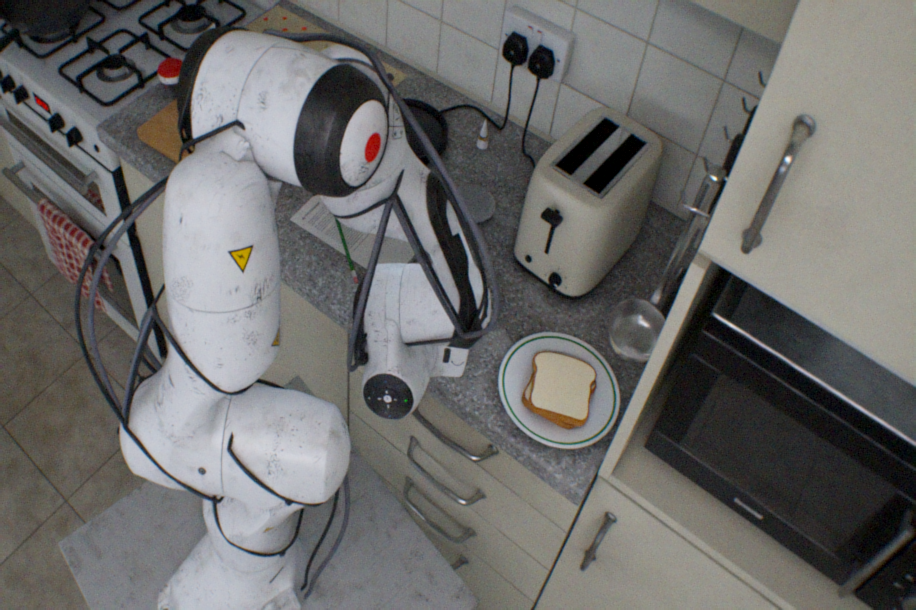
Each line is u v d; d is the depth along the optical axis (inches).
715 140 52.67
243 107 25.65
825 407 33.94
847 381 34.72
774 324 36.77
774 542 41.08
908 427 33.14
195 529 43.95
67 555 42.76
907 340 26.79
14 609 74.46
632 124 52.39
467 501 54.41
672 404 40.66
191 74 27.06
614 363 49.54
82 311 97.68
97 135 65.57
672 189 57.34
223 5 77.32
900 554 34.88
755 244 28.95
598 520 46.88
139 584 41.88
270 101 25.07
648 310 42.69
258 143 25.74
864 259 26.47
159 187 27.70
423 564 42.89
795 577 39.82
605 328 51.27
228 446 30.06
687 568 43.26
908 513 33.08
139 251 76.27
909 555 34.46
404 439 58.68
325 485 30.69
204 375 27.91
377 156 25.90
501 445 47.04
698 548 41.88
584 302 52.60
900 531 32.65
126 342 94.87
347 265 54.39
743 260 30.20
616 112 53.16
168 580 42.07
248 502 31.77
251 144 25.99
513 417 46.30
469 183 59.63
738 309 37.33
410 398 38.89
